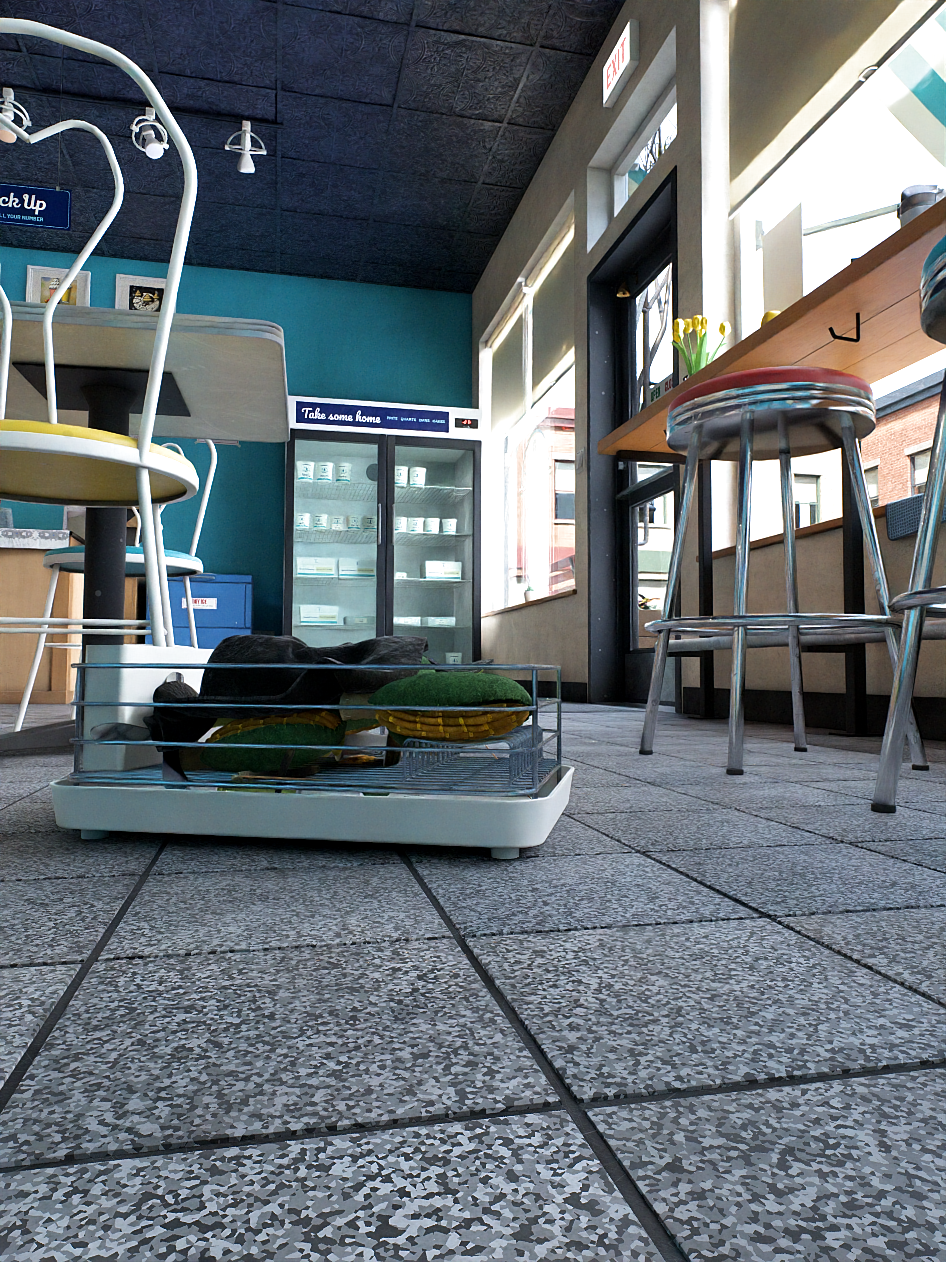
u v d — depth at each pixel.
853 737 2.099
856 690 2.147
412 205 5.688
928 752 1.713
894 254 1.528
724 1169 0.277
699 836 0.832
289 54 4.297
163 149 5.087
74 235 6.100
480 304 6.710
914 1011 0.405
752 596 2.806
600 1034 0.378
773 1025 0.389
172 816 0.768
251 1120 0.305
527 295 5.754
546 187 5.074
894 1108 0.315
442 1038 0.373
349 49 4.262
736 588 1.387
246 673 0.826
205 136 4.959
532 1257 0.234
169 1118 0.306
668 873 0.680
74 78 4.479
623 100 3.941
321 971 0.456
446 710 0.734
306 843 0.793
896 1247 0.239
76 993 0.424
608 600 4.257
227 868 0.692
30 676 2.066
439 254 6.355
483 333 6.595
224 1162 0.279
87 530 1.713
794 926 0.540
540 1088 0.329
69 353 1.555
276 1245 0.239
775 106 2.870
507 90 4.559
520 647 5.461
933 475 0.985
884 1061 0.353
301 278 6.709
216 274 6.568
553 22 4.075
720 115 3.222
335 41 4.206
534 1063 0.350
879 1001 0.417
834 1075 0.345
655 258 3.958
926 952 0.491
